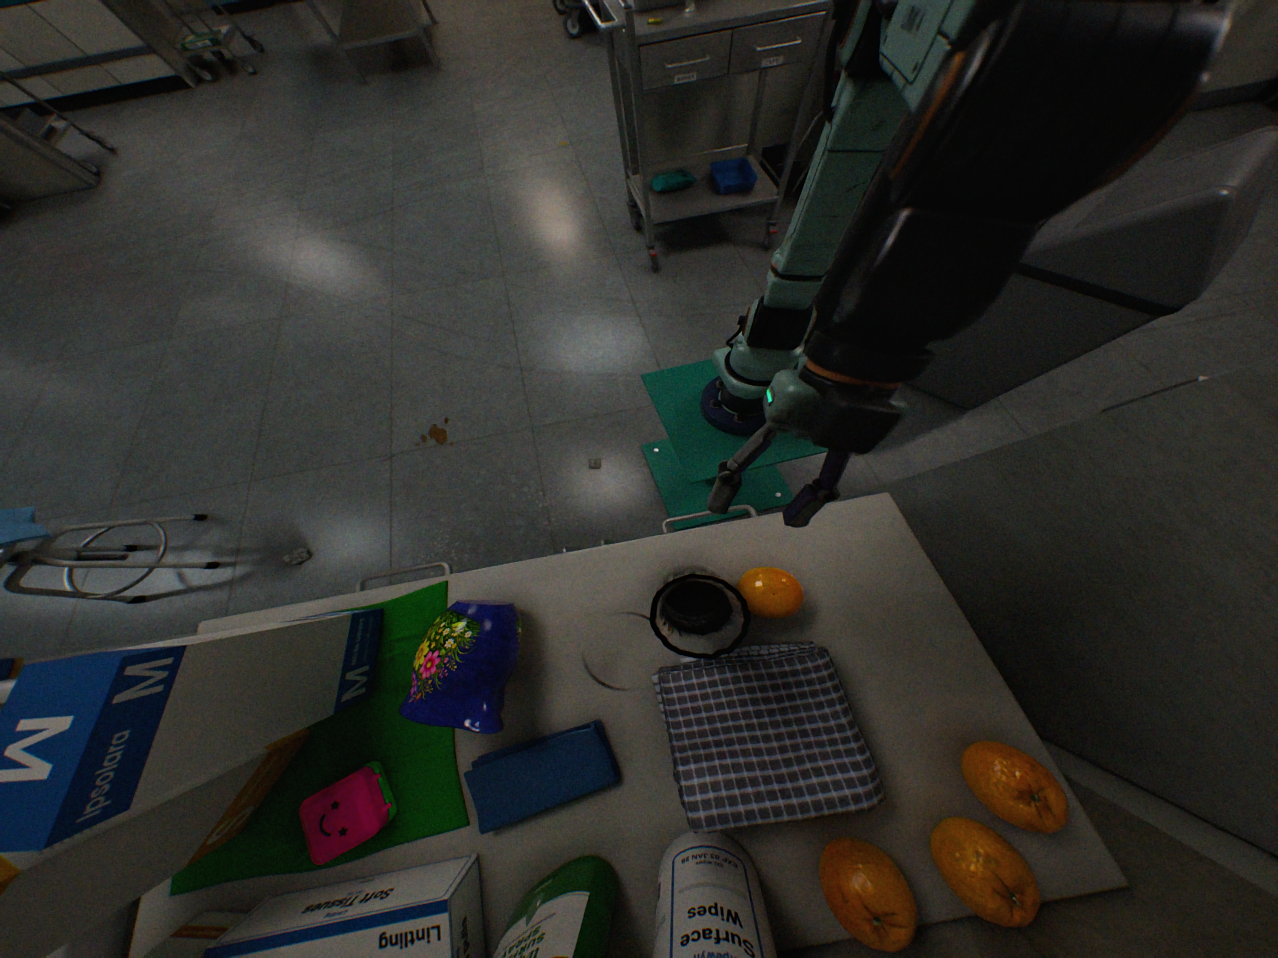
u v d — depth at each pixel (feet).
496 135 8.232
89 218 8.122
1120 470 1.088
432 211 7.230
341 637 1.295
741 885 0.963
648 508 4.400
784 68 4.960
